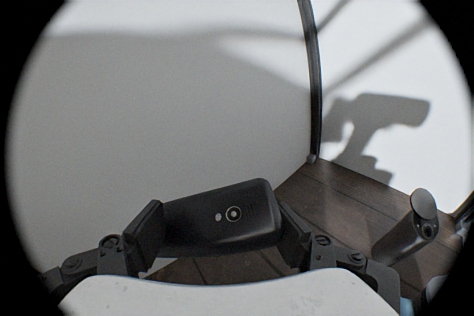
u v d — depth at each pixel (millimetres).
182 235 80
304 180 429
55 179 95
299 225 68
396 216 217
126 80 129
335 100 343
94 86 105
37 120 62
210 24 157
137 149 170
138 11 94
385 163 287
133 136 161
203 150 239
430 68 98
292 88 319
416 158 199
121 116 142
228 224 78
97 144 131
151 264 56
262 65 243
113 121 137
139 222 55
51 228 91
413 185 221
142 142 172
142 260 51
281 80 287
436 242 108
